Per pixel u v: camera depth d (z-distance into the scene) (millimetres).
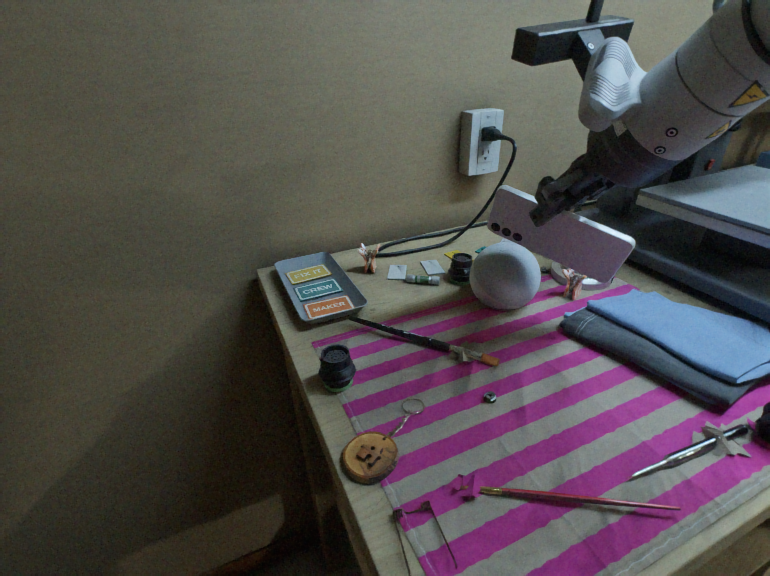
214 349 793
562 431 418
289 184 711
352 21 638
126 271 665
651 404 445
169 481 891
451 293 653
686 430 415
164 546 970
